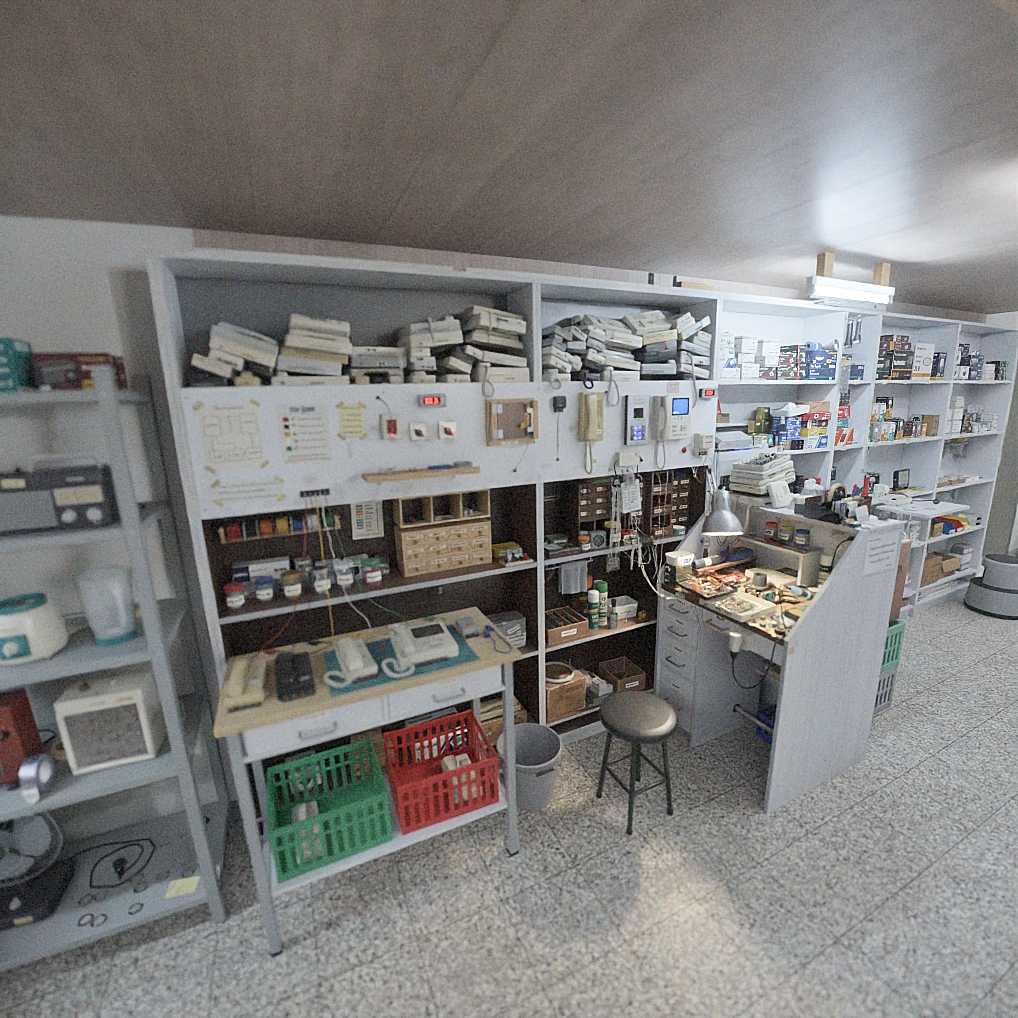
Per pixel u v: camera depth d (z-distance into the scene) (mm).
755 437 2720
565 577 2202
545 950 1491
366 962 1467
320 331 1634
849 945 1461
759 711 2419
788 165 1254
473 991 1386
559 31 772
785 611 1979
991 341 3682
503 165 1232
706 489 2392
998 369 3560
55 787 1362
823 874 1695
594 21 752
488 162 1214
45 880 1545
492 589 2306
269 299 1703
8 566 1542
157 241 1547
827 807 1978
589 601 2350
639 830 1912
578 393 2026
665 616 2432
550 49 814
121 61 791
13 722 1341
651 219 1641
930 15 732
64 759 1476
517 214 1569
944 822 1873
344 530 1966
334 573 1903
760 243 1922
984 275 2468
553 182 1339
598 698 2423
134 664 1749
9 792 1342
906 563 2458
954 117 1020
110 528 1276
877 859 1738
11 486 1206
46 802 1312
